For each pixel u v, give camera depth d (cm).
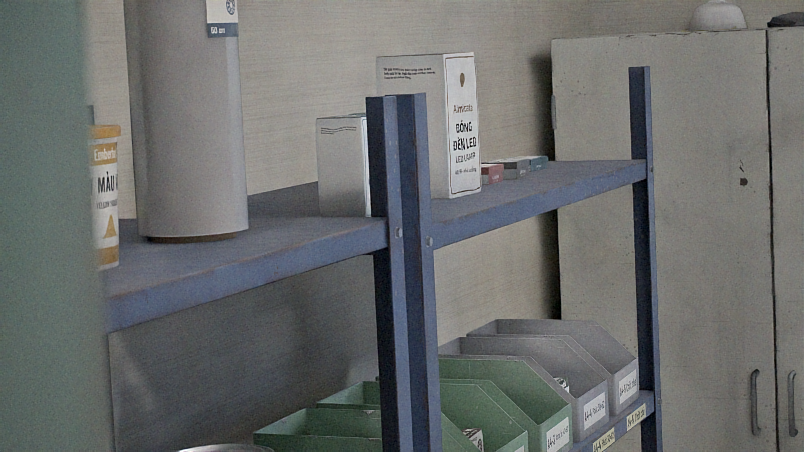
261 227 188.6
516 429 239.0
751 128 357.5
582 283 374.9
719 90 359.1
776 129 355.7
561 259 376.1
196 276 152.9
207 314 247.9
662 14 408.6
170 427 238.5
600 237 372.3
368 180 212.9
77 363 20.3
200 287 153.6
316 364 279.9
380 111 192.9
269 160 265.4
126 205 228.5
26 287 19.4
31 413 19.5
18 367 19.2
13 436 19.1
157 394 235.4
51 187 19.8
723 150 360.2
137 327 230.9
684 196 364.4
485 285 350.3
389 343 195.6
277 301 267.6
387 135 190.0
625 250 370.4
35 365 19.5
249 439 259.2
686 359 368.0
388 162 190.2
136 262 162.2
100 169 156.1
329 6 284.8
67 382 20.1
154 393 234.7
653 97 364.6
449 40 333.0
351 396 243.5
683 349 368.1
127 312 142.7
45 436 19.7
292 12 272.6
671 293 367.7
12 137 19.2
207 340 247.9
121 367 227.3
